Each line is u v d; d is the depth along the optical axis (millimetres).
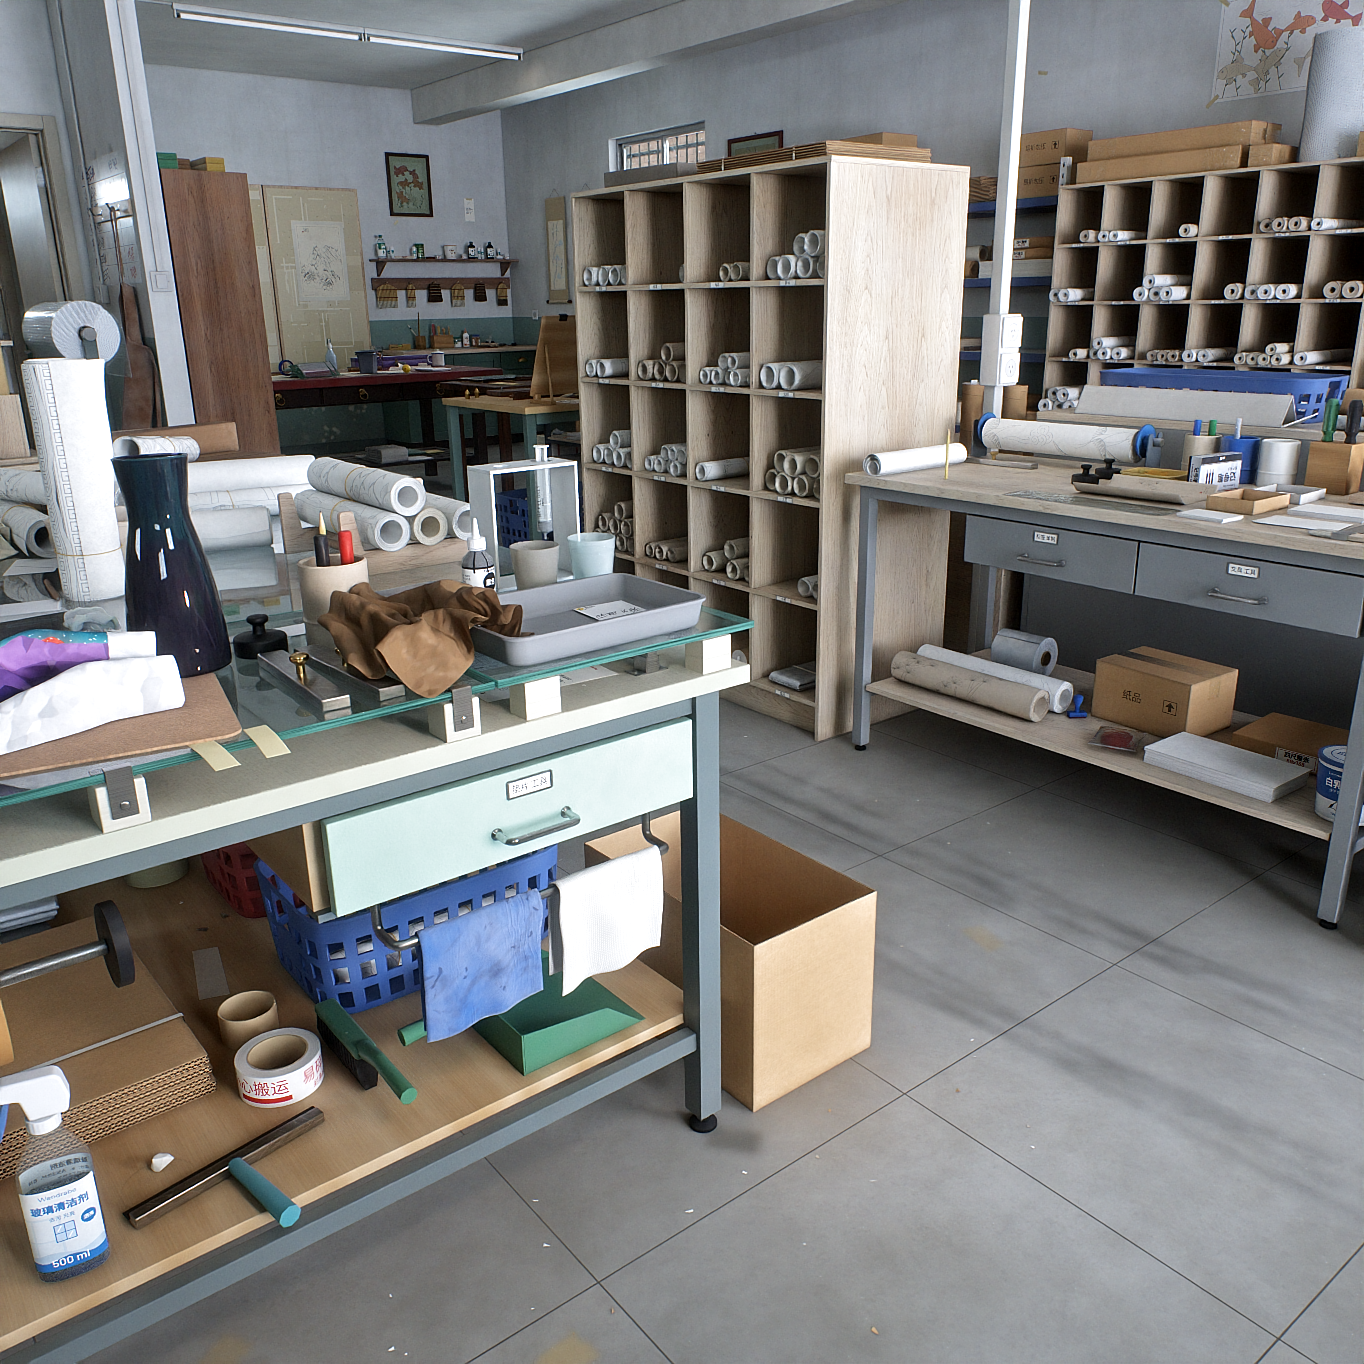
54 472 1663
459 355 10077
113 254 5554
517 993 1459
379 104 9672
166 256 5251
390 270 10060
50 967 1134
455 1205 1659
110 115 5140
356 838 1295
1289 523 2307
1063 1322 1454
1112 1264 1539
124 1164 1464
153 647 1240
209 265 5392
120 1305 1279
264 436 5731
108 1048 1586
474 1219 1633
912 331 3208
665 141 8855
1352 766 2229
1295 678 2943
